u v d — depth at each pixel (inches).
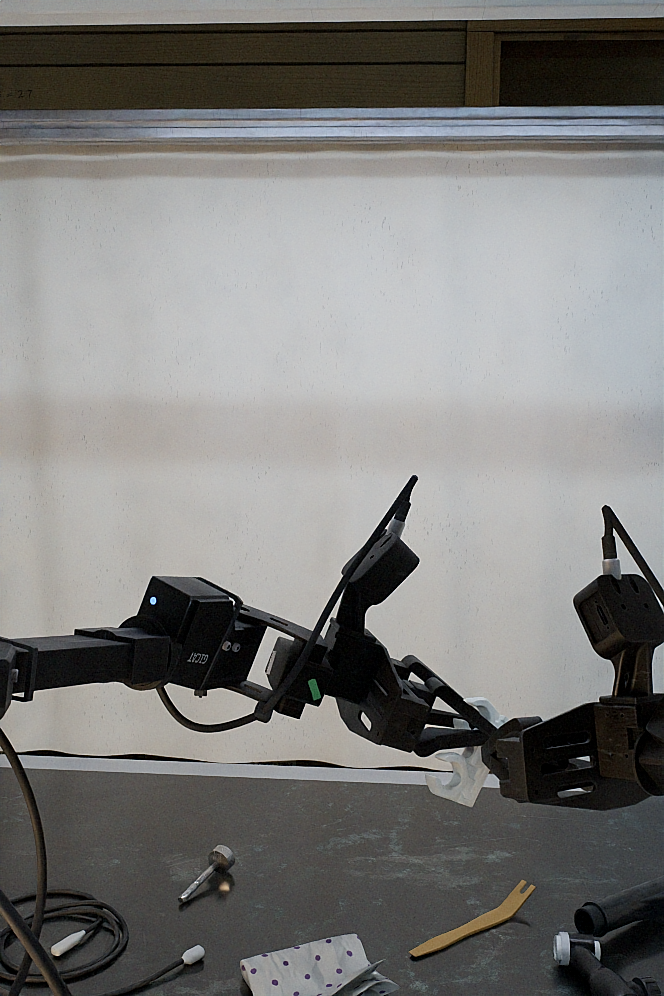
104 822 50.53
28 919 41.00
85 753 59.53
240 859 46.85
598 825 50.88
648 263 53.92
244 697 58.25
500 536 56.35
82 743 59.48
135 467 57.55
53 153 55.57
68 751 59.76
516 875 45.66
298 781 55.94
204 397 56.34
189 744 59.00
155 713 59.27
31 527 58.63
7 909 14.90
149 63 77.40
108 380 57.14
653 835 49.84
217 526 57.08
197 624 23.90
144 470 57.41
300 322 55.85
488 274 54.67
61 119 53.29
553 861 47.03
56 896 43.33
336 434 56.09
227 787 55.01
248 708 58.36
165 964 38.44
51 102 78.16
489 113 51.63
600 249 54.14
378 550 27.53
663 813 52.39
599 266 54.26
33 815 21.39
